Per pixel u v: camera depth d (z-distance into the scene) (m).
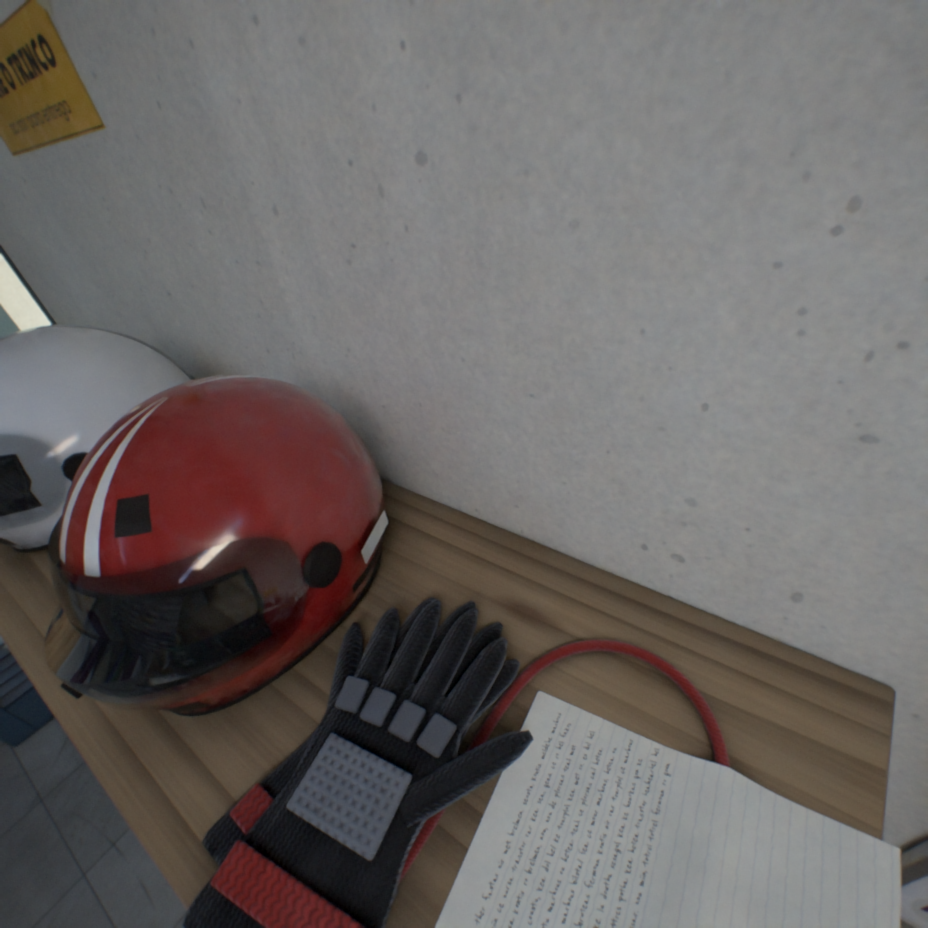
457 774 0.280
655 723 0.320
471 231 0.299
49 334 0.488
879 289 0.202
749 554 0.323
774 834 0.267
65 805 1.812
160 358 0.552
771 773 0.290
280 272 0.437
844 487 0.259
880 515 0.257
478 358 0.360
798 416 0.252
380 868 0.255
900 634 0.293
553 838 0.280
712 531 0.329
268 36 0.299
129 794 0.331
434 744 0.290
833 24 0.166
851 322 0.214
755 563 0.324
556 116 0.234
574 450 0.359
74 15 0.391
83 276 0.732
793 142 0.190
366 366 0.447
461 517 0.490
